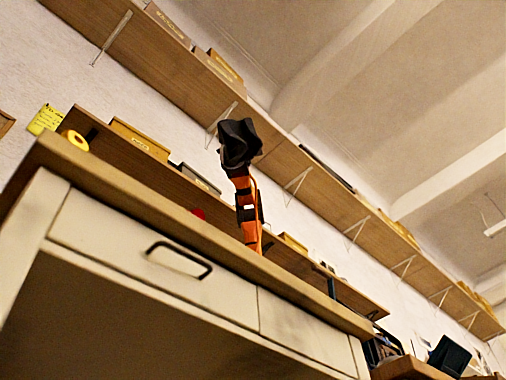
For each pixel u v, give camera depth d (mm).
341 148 4274
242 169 1039
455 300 3974
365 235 3204
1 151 1210
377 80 3769
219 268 709
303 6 3273
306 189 2819
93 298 555
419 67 3705
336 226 3110
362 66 3353
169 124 2116
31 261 450
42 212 500
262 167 2655
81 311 576
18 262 436
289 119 3657
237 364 723
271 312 749
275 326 732
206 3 3212
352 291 1997
